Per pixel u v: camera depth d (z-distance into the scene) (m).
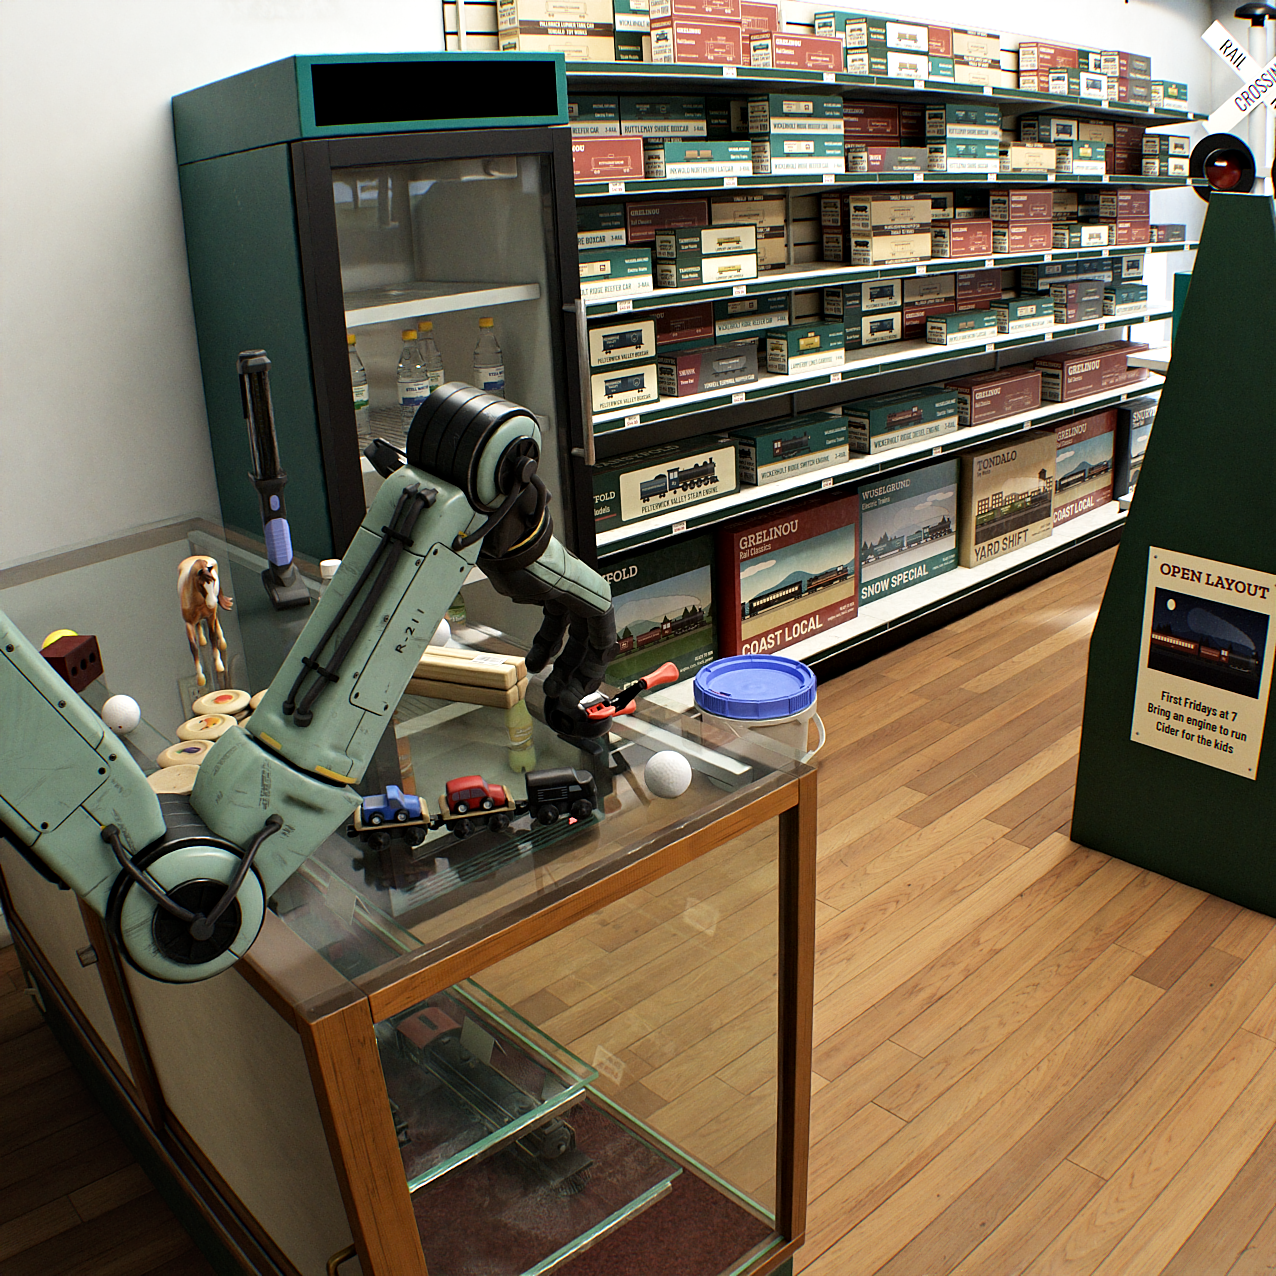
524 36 2.767
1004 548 4.406
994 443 4.332
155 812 0.697
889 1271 1.686
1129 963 2.336
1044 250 4.175
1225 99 5.436
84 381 2.409
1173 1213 1.722
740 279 3.208
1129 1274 1.623
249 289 2.291
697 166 3.008
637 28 2.980
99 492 2.493
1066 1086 2.026
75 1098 2.087
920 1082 2.074
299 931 1.936
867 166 3.447
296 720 0.743
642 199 3.271
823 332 3.478
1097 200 4.683
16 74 2.130
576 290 2.474
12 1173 1.894
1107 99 4.260
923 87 3.419
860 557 3.913
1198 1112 1.923
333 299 2.117
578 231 3.029
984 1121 1.968
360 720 0.773
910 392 4.001
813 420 3.617
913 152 3.564
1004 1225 1.746
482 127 2.231
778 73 3.020
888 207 3.544
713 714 3.035
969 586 4.121
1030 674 3.701
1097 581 4.467
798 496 3.466
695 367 3.176
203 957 0.719
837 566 3.756
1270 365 2.123
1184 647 2.434
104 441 2.472
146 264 2.432
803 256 3.752
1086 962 2.354
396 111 2.100
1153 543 2.425
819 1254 1.729
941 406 3.980
